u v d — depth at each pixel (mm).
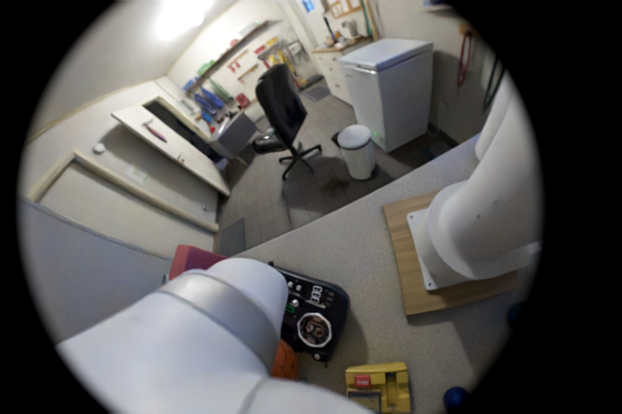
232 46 2030
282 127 1100
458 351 85
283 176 1752
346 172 1374
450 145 826
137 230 1185
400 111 823
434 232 127
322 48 1328
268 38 2140
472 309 99
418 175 231
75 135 695
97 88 800
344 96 1700
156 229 1391
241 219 1949
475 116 477
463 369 68
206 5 1079
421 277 161
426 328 129
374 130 1140
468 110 507
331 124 1823
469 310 102
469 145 174
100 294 244
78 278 205
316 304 205
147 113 1550
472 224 73
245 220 1899
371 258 229
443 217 123
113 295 276
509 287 70
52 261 155
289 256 323
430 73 559
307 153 1715
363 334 177
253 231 1727
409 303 155
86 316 182
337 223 295
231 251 1781
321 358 163
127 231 1084
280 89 950
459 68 379
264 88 817
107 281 278
